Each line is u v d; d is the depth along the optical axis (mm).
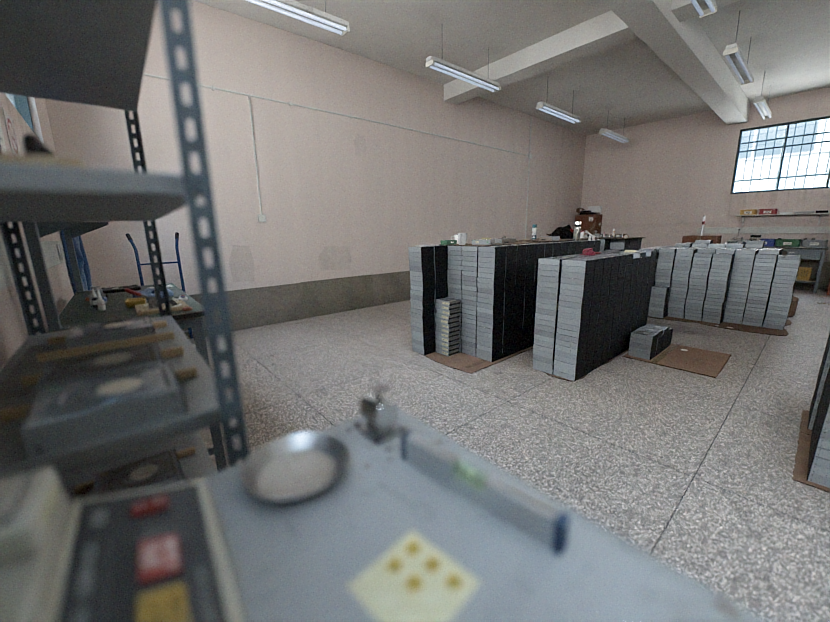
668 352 3110
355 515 402
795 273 3551
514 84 5587
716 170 6946
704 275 4031
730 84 5197
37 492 295
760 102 5178
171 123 3435
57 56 697
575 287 2440
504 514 384
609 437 1874
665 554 1183
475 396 2381
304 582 323
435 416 2134
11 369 706
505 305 2960
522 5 3586
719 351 3122
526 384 2549
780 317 3689
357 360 3102
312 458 503
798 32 4031
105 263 3288
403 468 481
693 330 3781
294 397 2418
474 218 6533
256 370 2914
